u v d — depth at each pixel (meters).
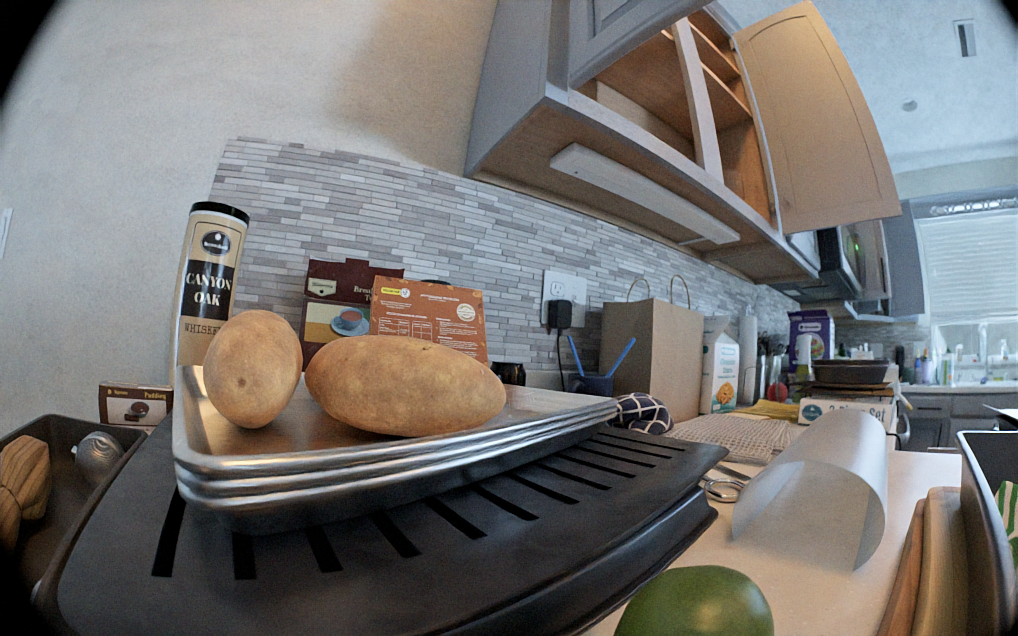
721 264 1.140
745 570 0.162
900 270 1.573
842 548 0.150
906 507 0.163
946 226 1.341
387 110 0.583
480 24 0.691
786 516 0.226
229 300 0.368
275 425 0.182
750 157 0.903
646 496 0.172
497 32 0.645
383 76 0.574
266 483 0.078
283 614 0.054
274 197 0.475
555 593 0.131
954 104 0.681
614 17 0.333
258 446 0.140
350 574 0.083
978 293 1.078
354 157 0.550
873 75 0.993
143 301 0.345
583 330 0.800
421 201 0.617
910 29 0.513
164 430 0.137
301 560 0.082
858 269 1.297
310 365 0.195
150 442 0.113
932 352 1.394
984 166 0.818
